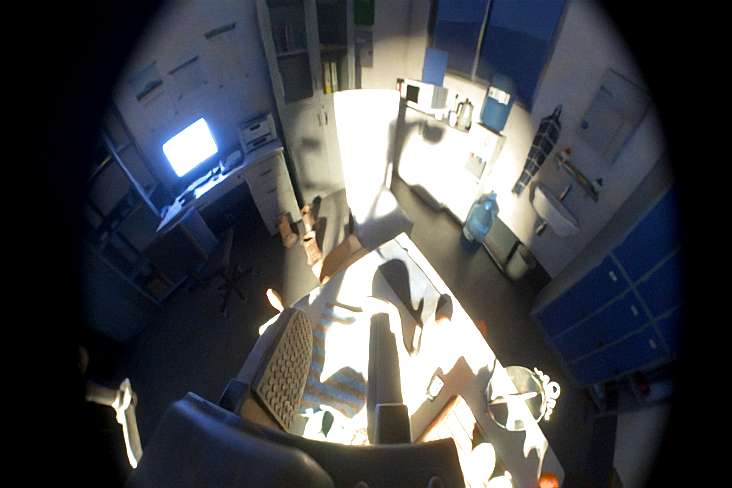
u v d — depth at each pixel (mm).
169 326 988
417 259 589
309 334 96
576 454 658
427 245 1665
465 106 1220
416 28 1270
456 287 1440
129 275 685
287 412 62
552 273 1224
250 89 984
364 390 358
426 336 457
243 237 1623
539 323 1192
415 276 551
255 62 862
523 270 1324
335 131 1526
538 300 1303
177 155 716
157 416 588
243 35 650
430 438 299
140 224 710
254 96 1050
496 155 1253
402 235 644
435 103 1409
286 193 1400
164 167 729
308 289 1346
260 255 1499
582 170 692
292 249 1550
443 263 1565
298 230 1684
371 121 919
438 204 1858
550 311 1058
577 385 880
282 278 1382
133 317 724
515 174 1260
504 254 1714
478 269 1563
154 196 749
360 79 1583
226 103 904
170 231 479
